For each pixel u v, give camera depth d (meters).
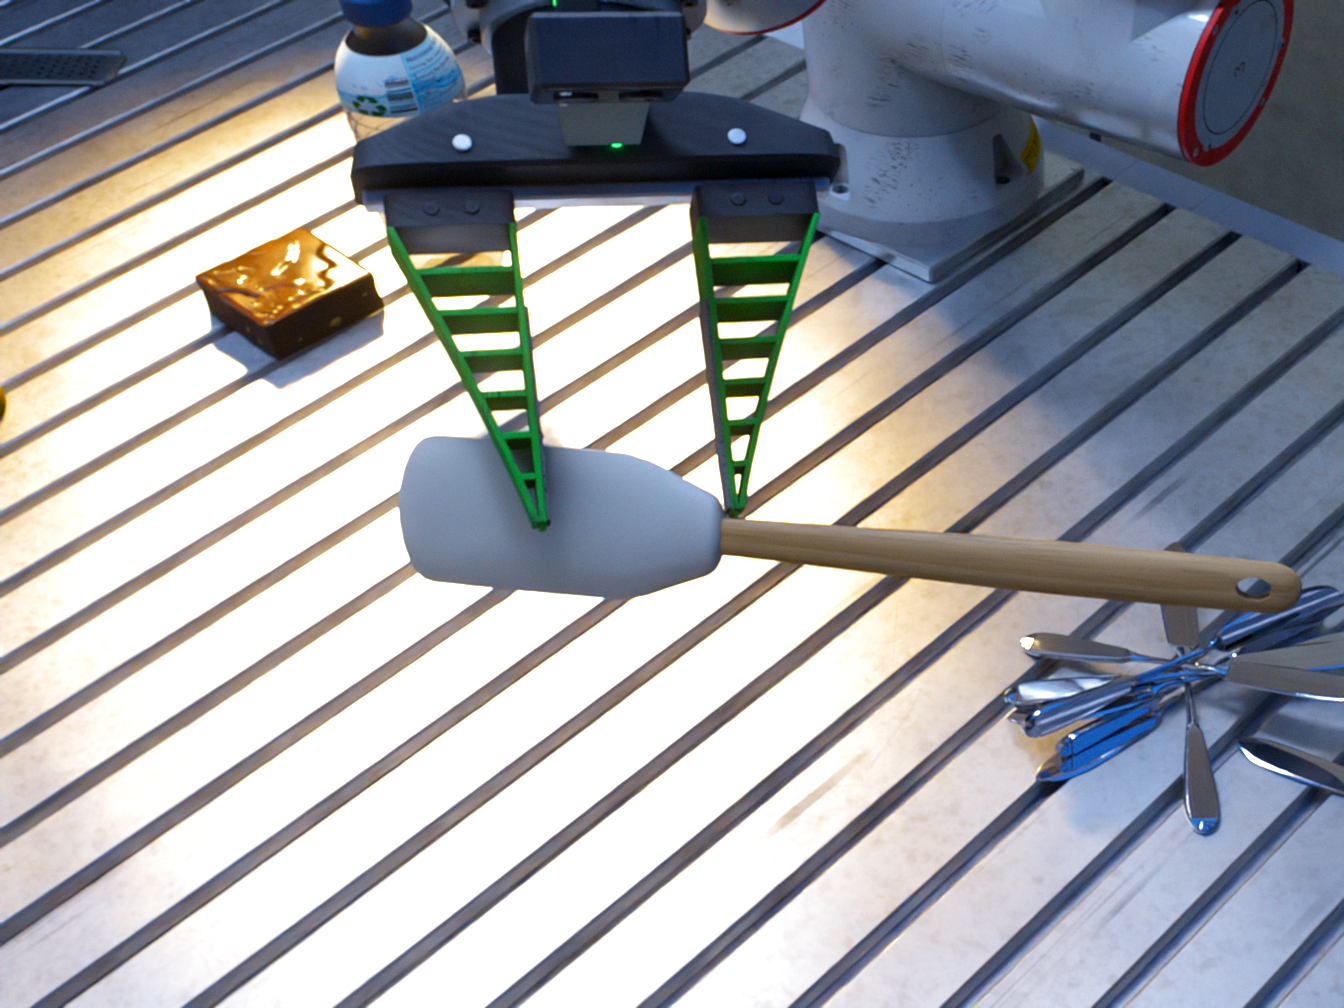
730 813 0.894
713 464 1.051
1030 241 1.187
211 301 1.128
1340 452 1.056
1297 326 1.130
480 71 1.320
